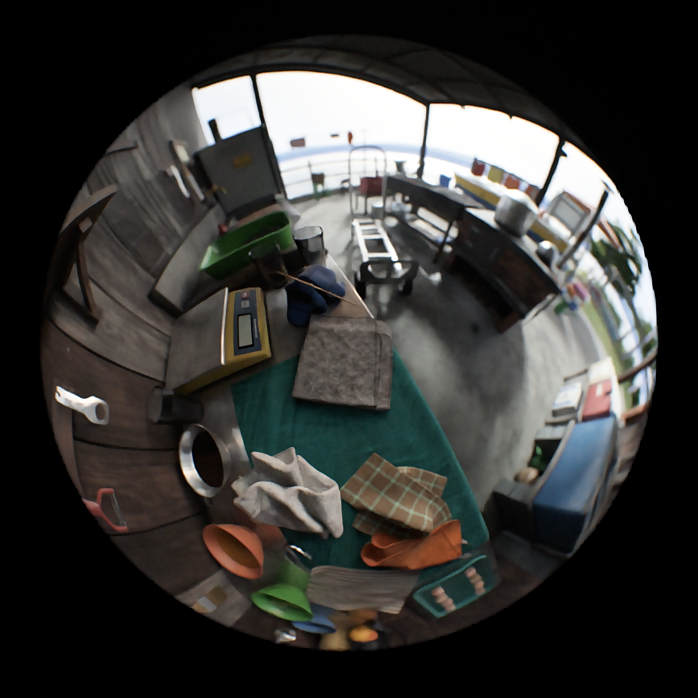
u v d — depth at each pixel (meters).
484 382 1.000
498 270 0.953
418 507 0.164
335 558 0.129
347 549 0.140
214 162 0.472
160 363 0.247
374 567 0.113
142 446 0.113
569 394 0.621
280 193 0.982
